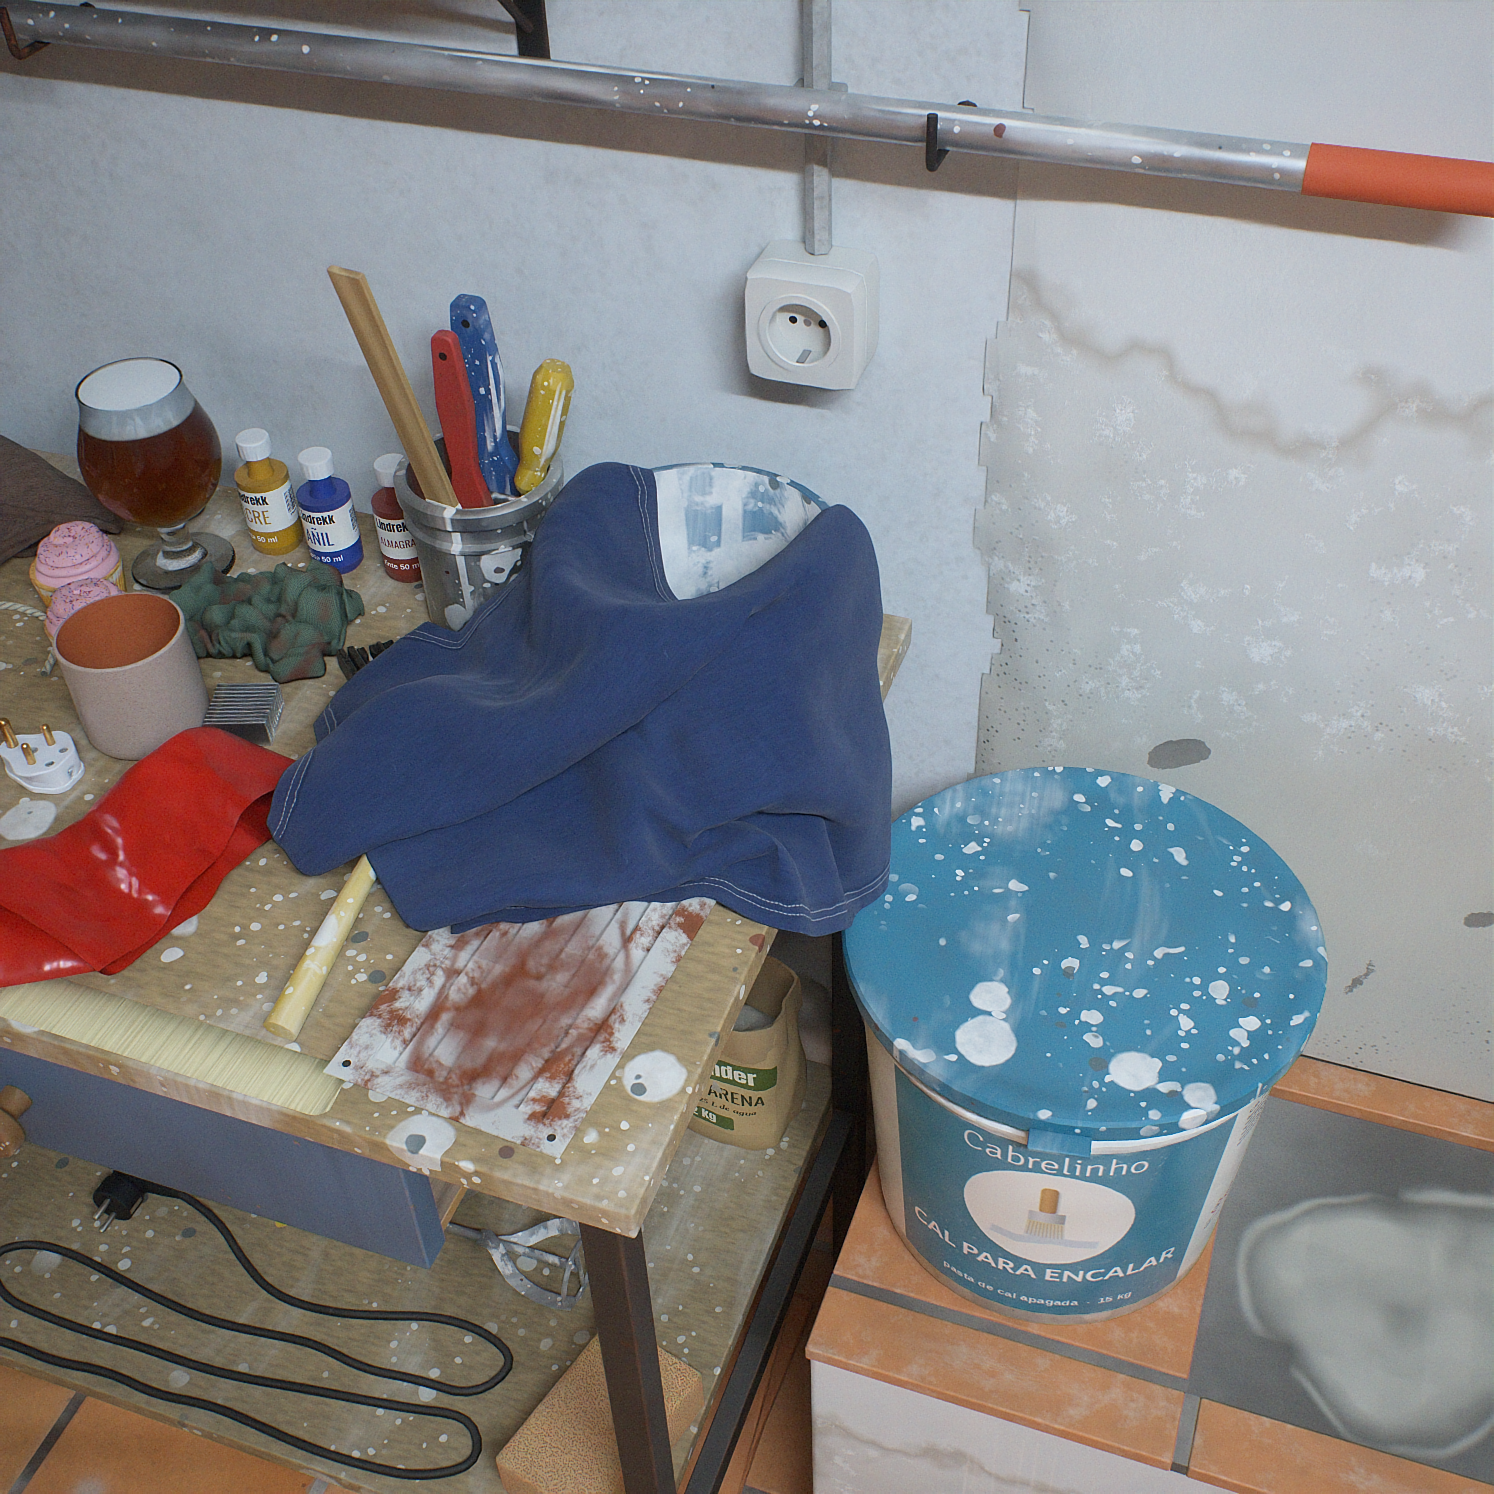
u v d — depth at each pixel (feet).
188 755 3.488
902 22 3.187
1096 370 3.457
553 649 3.396
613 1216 2.883
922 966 3.616
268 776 3.516
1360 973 4.268
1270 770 3.955
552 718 3.264
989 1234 3.759
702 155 3.494
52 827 3.566
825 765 3.397
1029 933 3.674
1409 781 3.846
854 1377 4.017
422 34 3.530
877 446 3.802
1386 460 3.373
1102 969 3.597
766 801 3.314
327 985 3.238
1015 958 3.625
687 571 3.874
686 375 3.851
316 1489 5.241
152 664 3.547
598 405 3.986
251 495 4.110
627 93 3.227
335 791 3.307
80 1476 5.287
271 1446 4.307
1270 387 3.356
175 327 4.268
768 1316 4.593
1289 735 3.874
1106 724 4.028
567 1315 4.544
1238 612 3.710
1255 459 3.465
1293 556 3.578
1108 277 3.324
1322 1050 4.483
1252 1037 3.458
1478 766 3.760
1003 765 4.235
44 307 4.373
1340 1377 3.918
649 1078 3.062
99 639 3.737
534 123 3.575
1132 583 3.753
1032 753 4.168
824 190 3.404
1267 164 2.920
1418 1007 4.272
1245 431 3.433
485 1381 4.416
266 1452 4.303
